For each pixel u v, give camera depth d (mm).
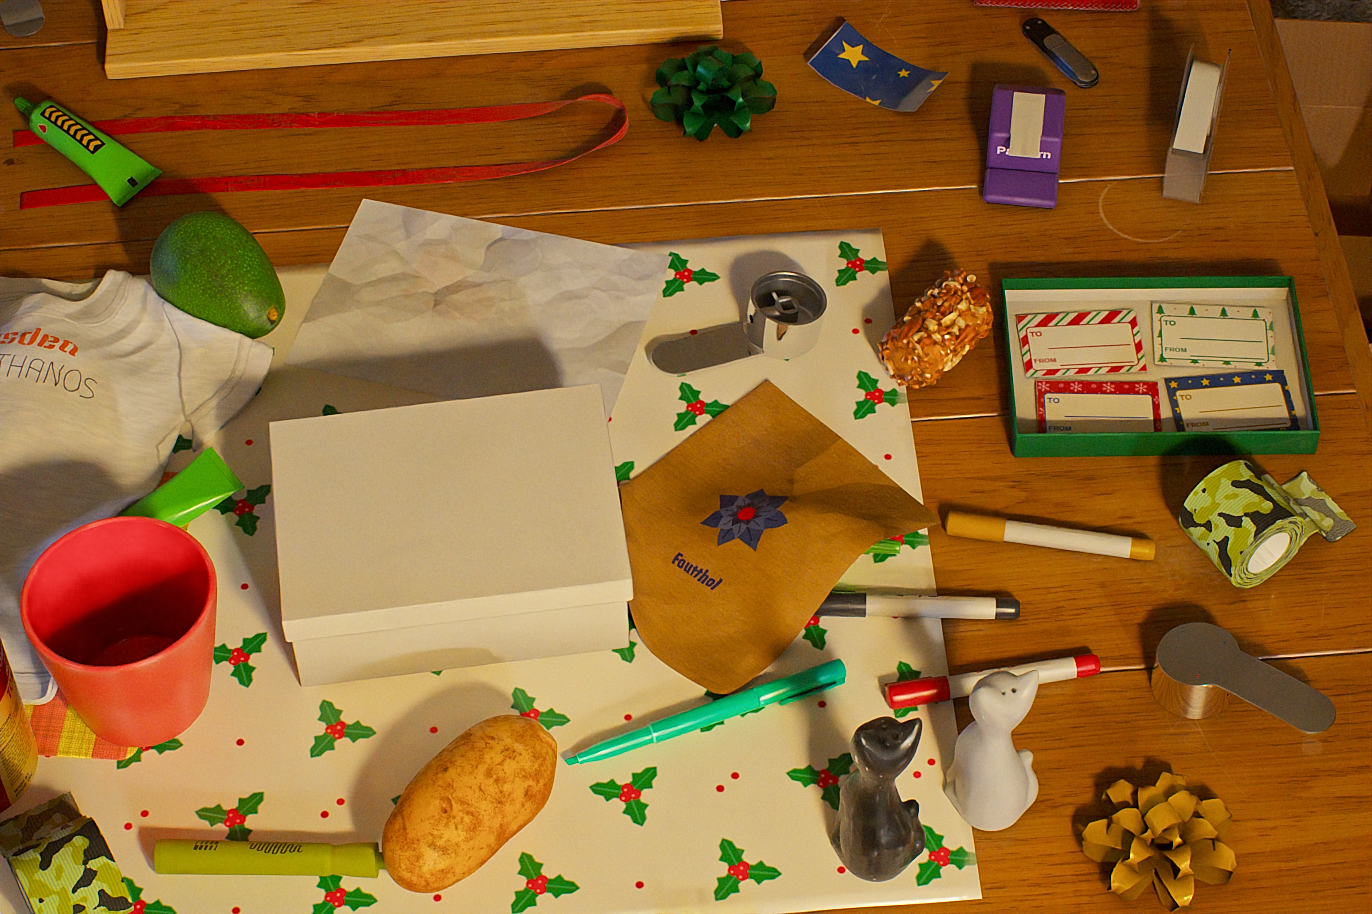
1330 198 2985
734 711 1679
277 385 1852
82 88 2028
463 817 1586
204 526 1782
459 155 1978
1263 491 1714
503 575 1668
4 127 2006
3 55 2052
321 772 1668
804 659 1711
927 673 1703
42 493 1787
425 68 2033
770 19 2057
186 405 1837
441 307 1890
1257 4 2096
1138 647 1712
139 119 2007
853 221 1932
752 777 1660
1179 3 2061
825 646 1717
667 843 1634
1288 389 1829
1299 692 1645
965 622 1726
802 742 1674
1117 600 1734
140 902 1615
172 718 1660
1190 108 1919
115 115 2010
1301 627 1718
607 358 1860
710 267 1908
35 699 1690
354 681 1707
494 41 2031
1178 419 1816
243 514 1787
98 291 1894
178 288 1839
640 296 1893
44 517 1780
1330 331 1864
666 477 1797
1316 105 2900
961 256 1911
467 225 1936
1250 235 1918
